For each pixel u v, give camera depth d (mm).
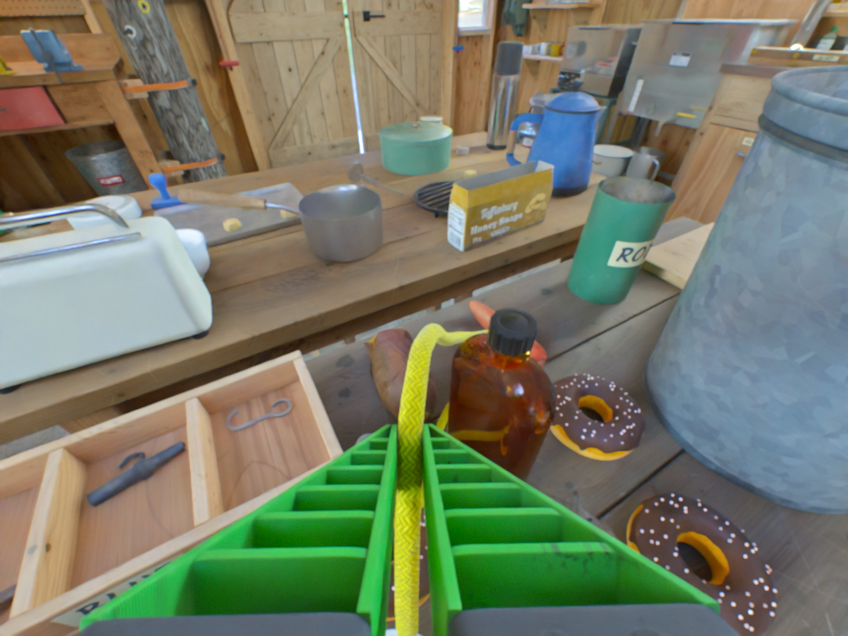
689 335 354
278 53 2348
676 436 392
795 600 289
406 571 129
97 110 1596
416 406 132
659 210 466
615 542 61
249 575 57
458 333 285
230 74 2214
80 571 302
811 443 286
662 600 52
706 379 339
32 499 347
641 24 2246
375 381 431
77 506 334
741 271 287
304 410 420
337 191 672
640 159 1904
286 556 58
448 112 3082
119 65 1756
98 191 1963
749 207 278
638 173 1945
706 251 340
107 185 1924
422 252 646
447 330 534
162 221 420
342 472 94
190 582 57
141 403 534
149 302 411
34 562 273
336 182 909
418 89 2933
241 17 2147
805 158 231
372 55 2608
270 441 390
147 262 385
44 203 2200
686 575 268
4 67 1431
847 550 315
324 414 369
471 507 83
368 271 602
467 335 301
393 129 959
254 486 354
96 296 383
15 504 343
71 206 359
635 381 458
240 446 386
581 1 2267
